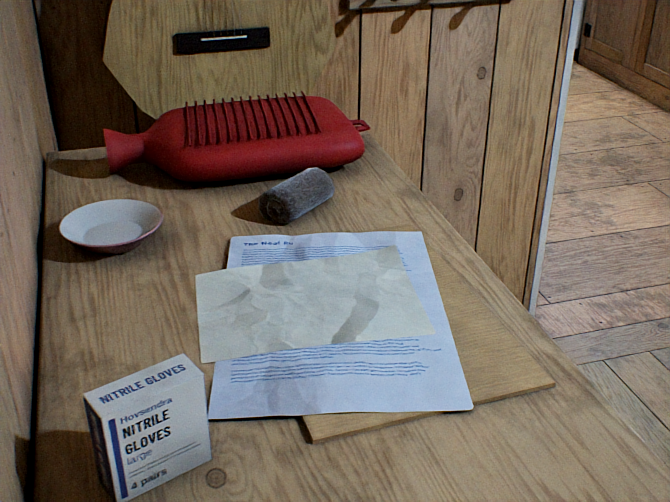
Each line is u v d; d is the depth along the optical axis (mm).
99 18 1353
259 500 562
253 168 986
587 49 4287
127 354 706
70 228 870
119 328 740
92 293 791
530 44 1607
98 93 1412
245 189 998
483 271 830
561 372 687
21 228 752
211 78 1314
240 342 718
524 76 1638
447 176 1702
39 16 1325
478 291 797
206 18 1271
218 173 978
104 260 847
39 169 1014
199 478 580
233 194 986
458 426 628
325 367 680
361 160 1077
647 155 3292
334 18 1469
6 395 549
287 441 613
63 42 1355
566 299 2359
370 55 1523
